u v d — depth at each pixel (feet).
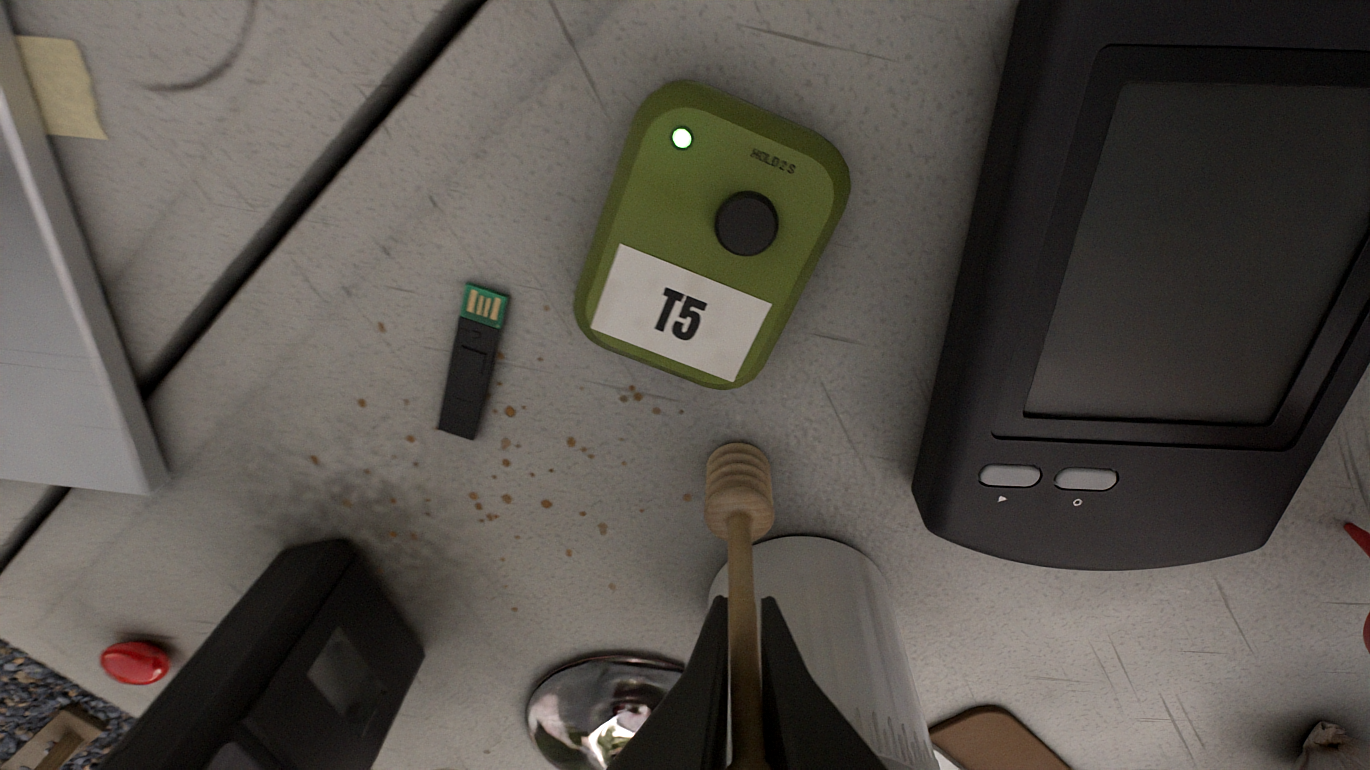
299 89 0.545
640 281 0.533
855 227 0.570
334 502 0.760
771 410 0.663
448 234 0.597
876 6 0.490
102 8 0.525
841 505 0.714
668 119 0.474
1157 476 0.574
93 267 0.636
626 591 0.797
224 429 0.722
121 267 0.638
